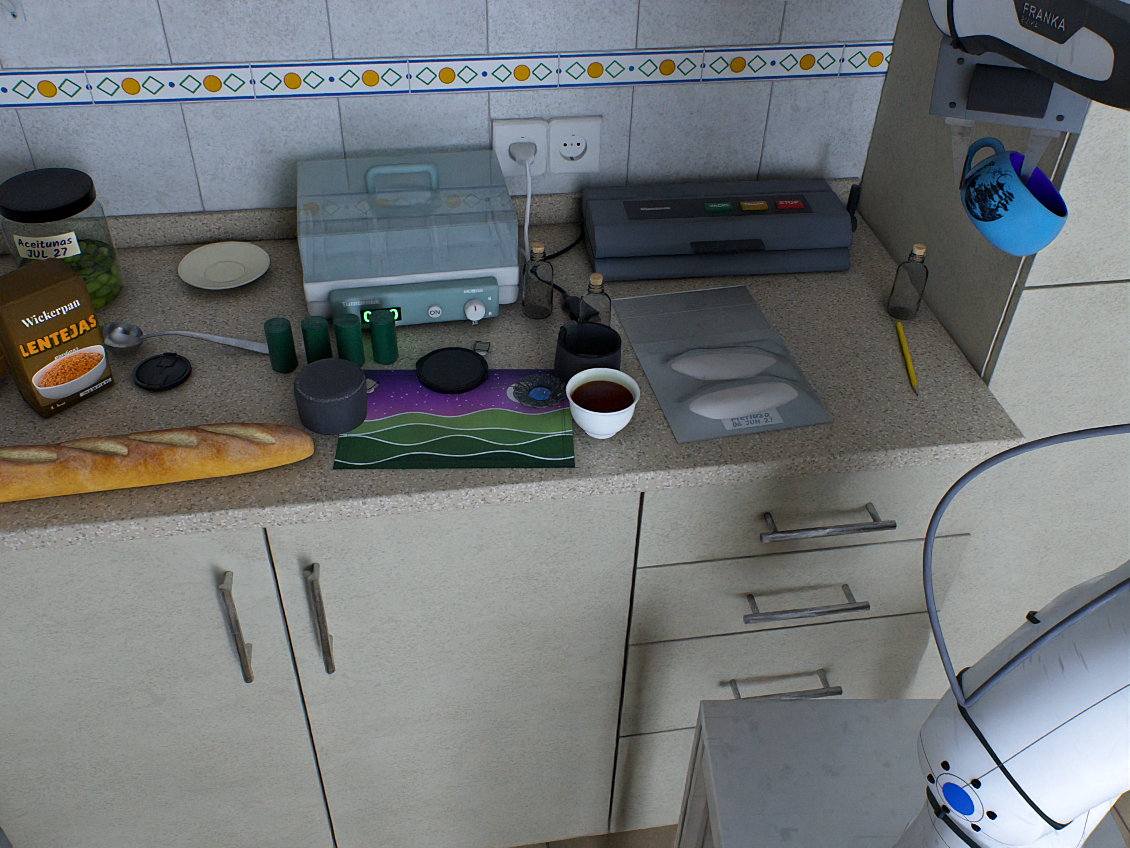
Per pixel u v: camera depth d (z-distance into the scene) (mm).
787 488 1238
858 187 1460
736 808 1034
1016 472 1419
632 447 1186
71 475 1084
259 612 1230
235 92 1374
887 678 1532
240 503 1102
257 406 1222
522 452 1172
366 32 1352
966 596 1584
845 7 1433
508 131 1453
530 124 1452
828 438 1207
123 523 1080
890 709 1126
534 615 1313
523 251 1480
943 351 1342
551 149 1481
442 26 1363
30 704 1269
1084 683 644
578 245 1516
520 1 1358
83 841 1471
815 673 1495
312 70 1371
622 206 1463
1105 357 1306
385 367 1285
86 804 1417
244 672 1230
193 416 1206
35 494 1092
